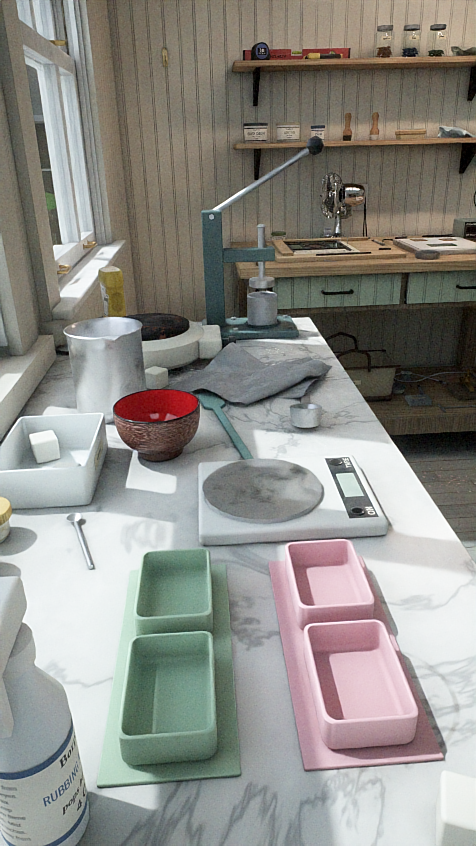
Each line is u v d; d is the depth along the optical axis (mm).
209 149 2687
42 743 299
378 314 3055
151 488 702
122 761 385
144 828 349
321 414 884
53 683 316
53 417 780
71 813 329
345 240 2640
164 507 664
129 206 2764
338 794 365
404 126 2701
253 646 475
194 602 514
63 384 1026
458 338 3137
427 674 446
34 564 577
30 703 297
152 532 621
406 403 2692
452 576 546
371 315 3055
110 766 382
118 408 773
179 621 467
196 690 430
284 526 594
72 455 777
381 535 604
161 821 353
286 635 481
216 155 2699
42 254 1168
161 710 416
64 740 313
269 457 765
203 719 408
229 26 2500
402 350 3144
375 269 2233
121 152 2656
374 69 2600
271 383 948
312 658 423
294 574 508
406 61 2420
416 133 2596
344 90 2626
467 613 502
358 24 2527
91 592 538
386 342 3120
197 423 754
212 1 2460
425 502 659
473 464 2576
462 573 549
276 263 2278
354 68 2552
